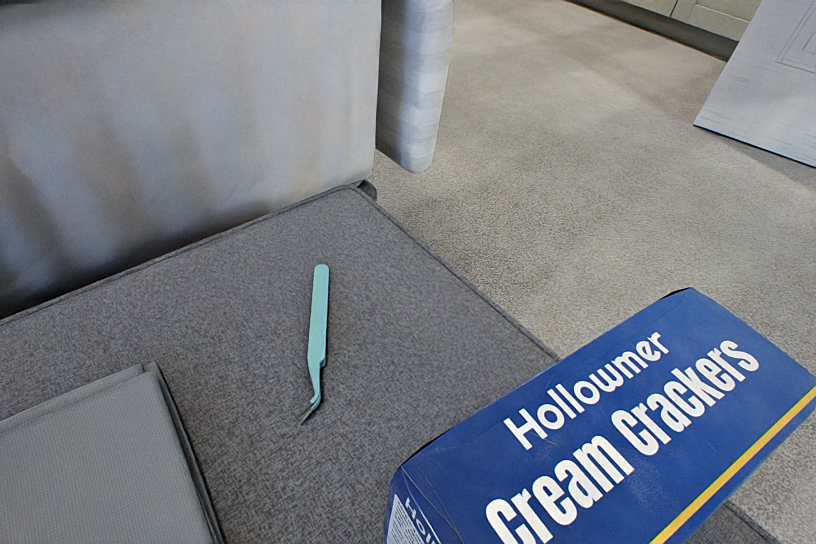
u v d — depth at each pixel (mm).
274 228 358
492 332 305
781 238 1139
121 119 360
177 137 396
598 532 119
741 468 133
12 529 202
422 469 126
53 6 304
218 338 286
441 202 1137
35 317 288
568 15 2154
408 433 254
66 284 413
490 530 117
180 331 288
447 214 1107
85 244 400
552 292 960
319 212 374
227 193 464
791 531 674
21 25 295
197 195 443
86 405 240
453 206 1129
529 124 1431
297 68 429
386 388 272
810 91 1281
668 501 125
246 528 218
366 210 382
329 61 445
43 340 276
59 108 331
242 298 309
